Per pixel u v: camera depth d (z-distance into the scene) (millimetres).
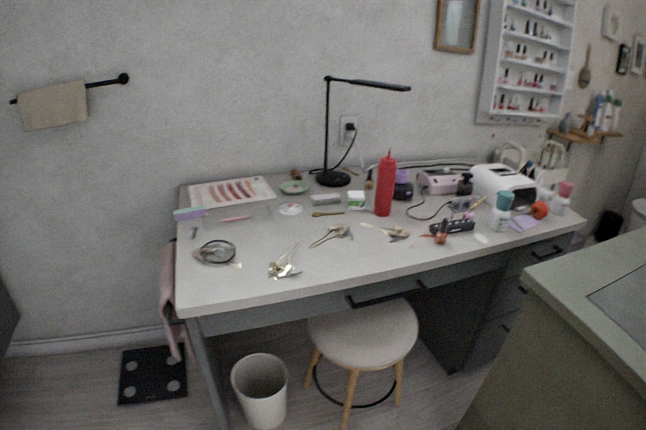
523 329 668
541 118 1601
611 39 1522
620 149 2047
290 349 1511
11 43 774
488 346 1241
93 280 1265
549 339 596
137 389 1235
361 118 1313
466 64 1333
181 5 927
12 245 1074
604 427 444
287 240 907
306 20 1072
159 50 973
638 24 1539
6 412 1013
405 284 878
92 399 1178
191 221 984
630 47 1608
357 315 1042
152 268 1331
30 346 1283
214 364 1003
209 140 1172
